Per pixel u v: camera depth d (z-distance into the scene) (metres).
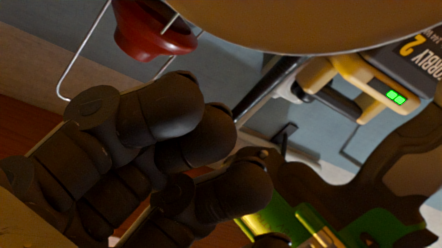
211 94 0.661
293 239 0.300
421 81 0.402
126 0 0.386
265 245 0.187
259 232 0.319
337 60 0.410
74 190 0.164
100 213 0.187
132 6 0.382
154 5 0.458
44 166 0.161
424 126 0.264
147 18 0.379
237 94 0.669
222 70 0.633
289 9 0.084
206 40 0.593
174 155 0.186
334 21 0.080
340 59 0.407
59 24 0.542
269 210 0.310
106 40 0.568
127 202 0.190
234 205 0.190
